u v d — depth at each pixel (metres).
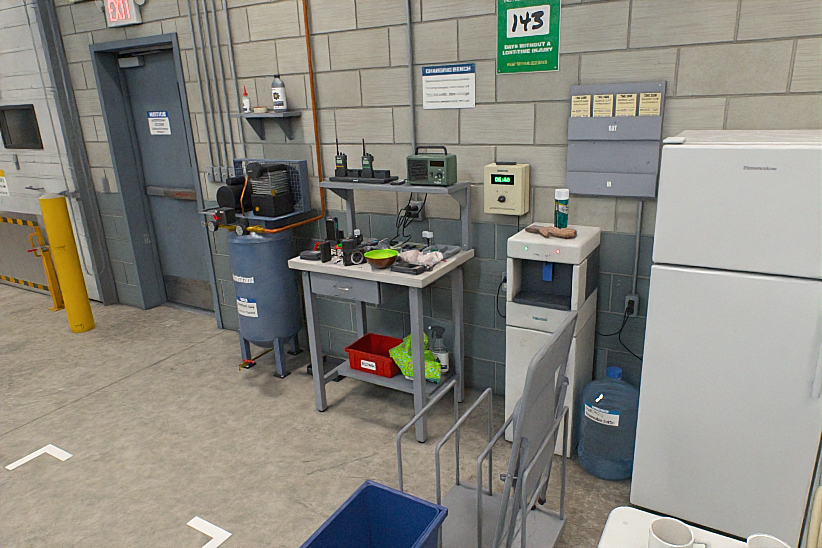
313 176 3.548
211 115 3.809
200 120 3.912
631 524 1.287
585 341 2.674
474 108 2.875
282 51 3.387
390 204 3.305
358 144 3.306
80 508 2.517
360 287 2.769
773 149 1.740
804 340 1.845
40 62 4.553
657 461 2.225
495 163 2.868
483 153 2.920
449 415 3.114
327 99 3.320
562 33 2.560
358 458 2.779
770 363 1.917
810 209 1.736
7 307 5.145
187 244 4.697
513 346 2.673
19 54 4.671
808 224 1.749
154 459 2.842
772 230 1.803
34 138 6.846
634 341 2.799
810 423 1.907
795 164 1.722
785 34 2.157
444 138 3.008
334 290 2.863
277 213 3.335
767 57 2.206
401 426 3.031
